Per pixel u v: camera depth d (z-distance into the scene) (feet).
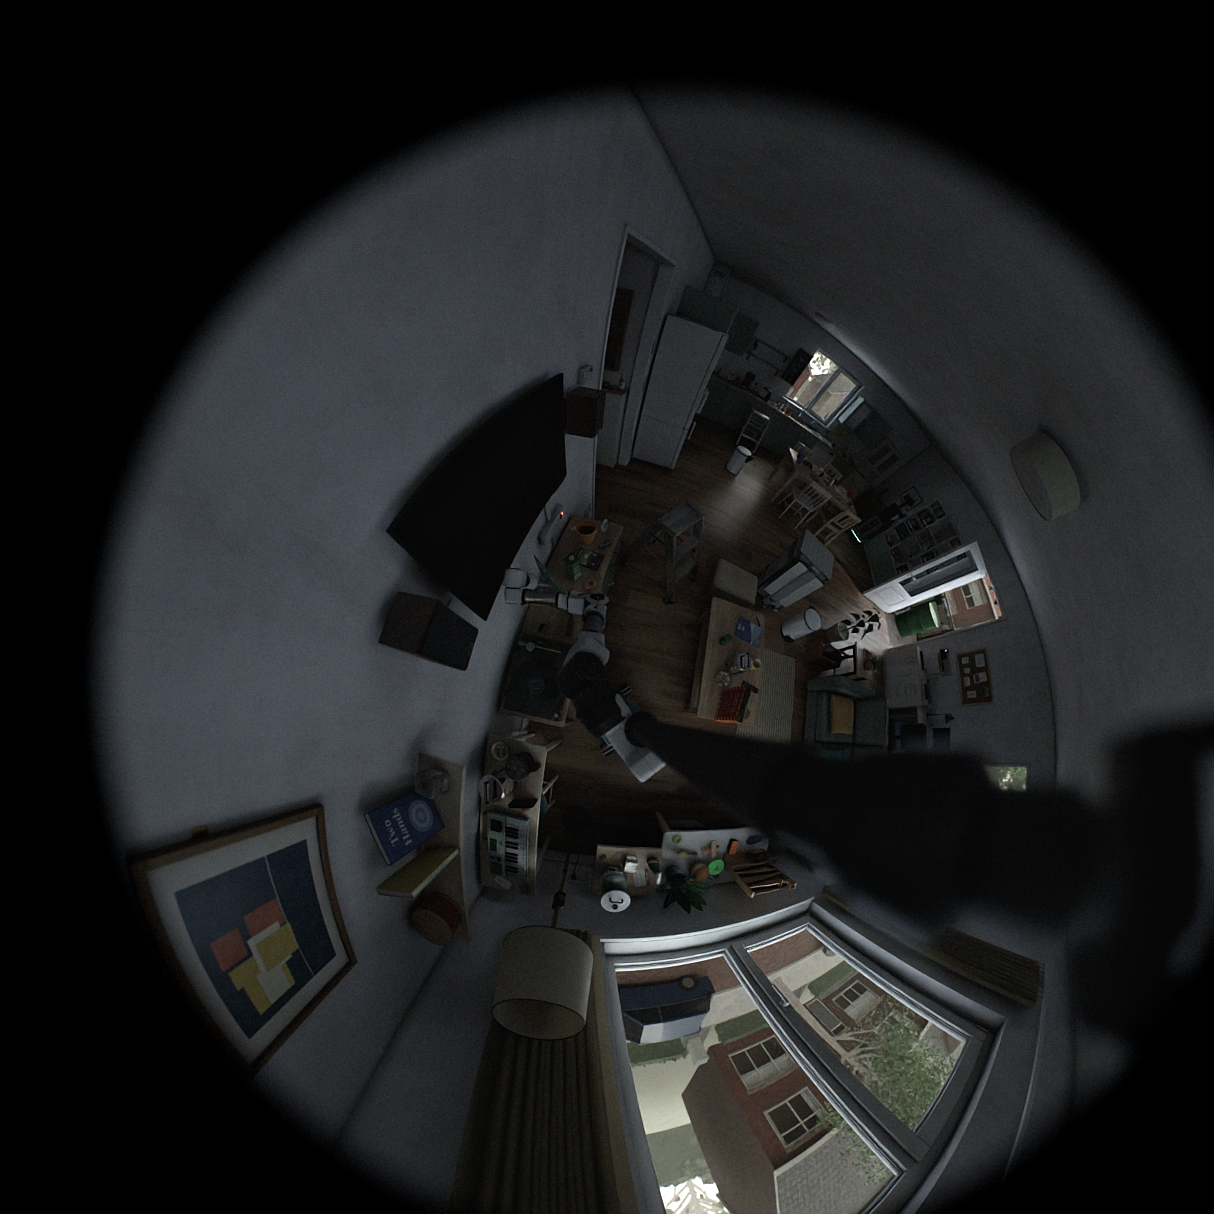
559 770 5.483
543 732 5.517
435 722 1.905
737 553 8.702
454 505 1.237
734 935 3.238
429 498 0.945
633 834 5.205
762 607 8.567
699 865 4.545
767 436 11.014
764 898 4.257
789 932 3.266
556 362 1.326
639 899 3.946
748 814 0.287
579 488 4.444
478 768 3.015
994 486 2.604
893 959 1.591
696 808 6.501
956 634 7.809
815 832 0.191
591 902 3.499
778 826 0.249
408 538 0.917
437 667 1.859
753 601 7.036
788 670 8.474
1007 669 5.012
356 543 0.582
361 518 0.545
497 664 3.371
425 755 1.636
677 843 4.701
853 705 7.041
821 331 3.913
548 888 3.510
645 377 4.245
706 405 9.635
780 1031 1.043
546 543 3.705
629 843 5.123
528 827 3.135
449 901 1.286
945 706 8.059
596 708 1.673
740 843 5.237
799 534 10.616
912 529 9.823
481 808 2.946
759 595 8.658
